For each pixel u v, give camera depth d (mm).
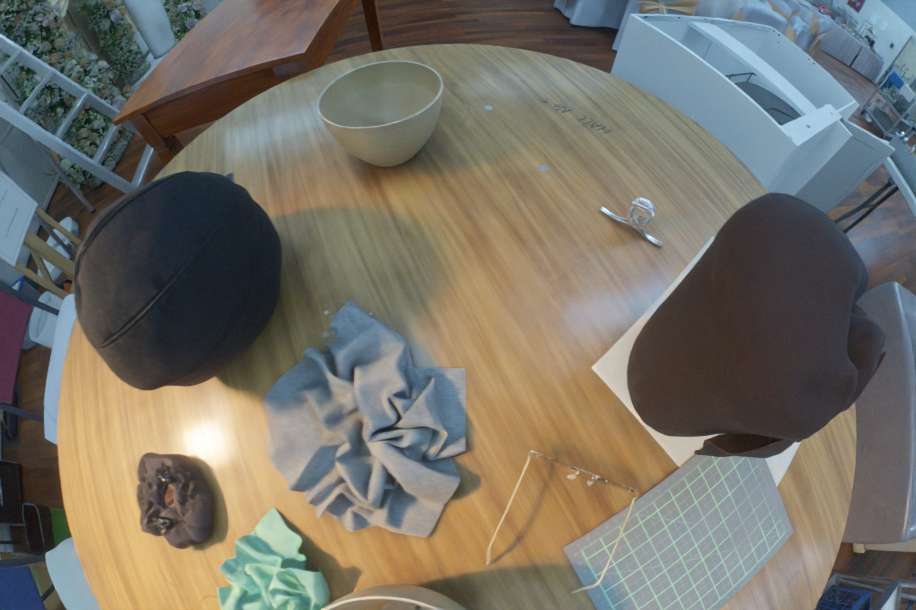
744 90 1018
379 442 335
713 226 497
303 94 605
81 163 860
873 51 2925
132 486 321
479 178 510
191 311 252
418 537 333
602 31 2087
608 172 526
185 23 1587
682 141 575
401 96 505
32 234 796
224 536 315
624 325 428
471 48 672
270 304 354
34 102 733
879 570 722
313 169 517
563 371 405
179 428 360
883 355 162
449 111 573
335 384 362
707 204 514
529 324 426
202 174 267
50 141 664
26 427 916
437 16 2087
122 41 1380
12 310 498
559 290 443
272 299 355
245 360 399
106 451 333
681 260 468
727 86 578
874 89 3401
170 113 678
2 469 660
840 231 160
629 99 617
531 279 448
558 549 330
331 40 848
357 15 2143
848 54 3214
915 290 1370
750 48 1004
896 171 705
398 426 346
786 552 305
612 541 330
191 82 606
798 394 152
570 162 530
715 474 353
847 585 744
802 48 2454
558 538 335
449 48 671
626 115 592
